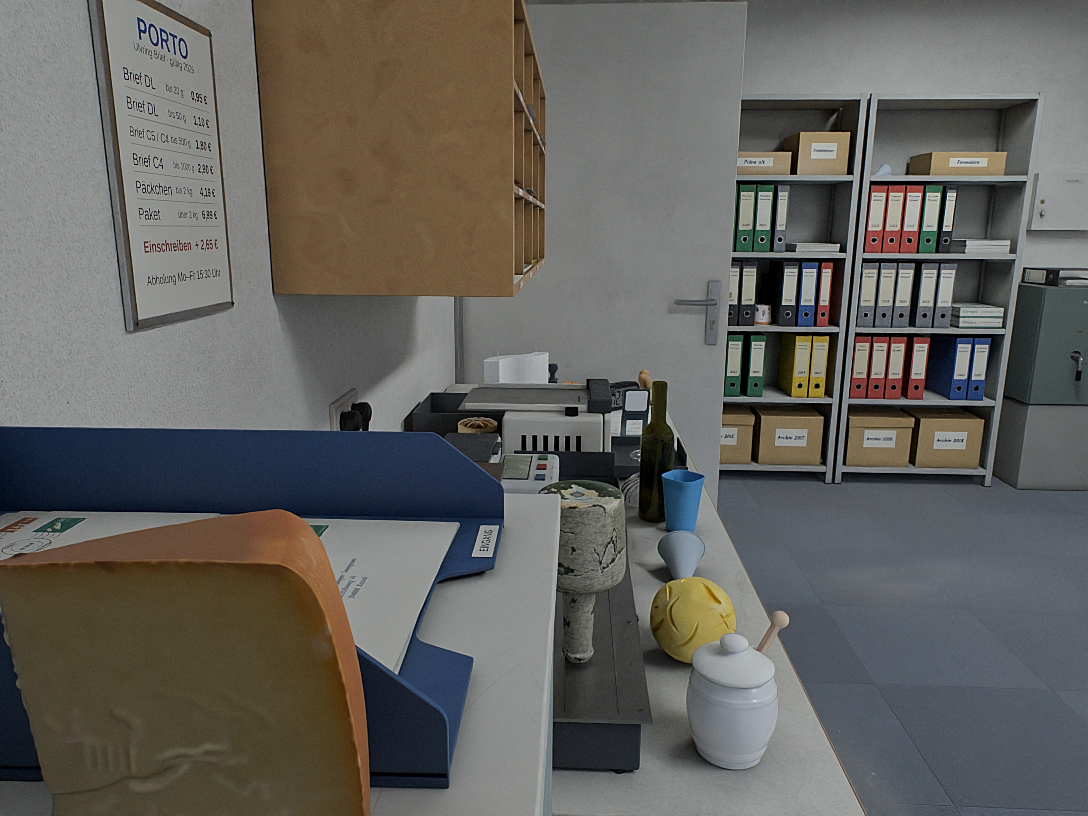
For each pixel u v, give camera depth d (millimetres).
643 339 2813
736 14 2561
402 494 526
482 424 1860
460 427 1864
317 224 1104
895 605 2823
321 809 210
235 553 198
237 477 526
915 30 3993
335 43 1051
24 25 623
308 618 197
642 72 2619
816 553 3268
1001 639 2598
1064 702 2257
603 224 2736
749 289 3971
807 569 3113
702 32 2580
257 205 1073
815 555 3248
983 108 4012
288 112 1072
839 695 2275
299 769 207
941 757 2015
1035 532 3522
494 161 1076
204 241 904
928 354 4324
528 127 1523
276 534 212
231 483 527
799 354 4040
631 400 1919
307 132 1077
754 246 3919
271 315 1127
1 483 531
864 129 3859
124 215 746
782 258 4240
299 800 209
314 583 199
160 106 807
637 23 2588
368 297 1648
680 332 2799
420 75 1056
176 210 841
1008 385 4174
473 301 2827
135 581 194
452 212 1093
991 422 4076
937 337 4198
